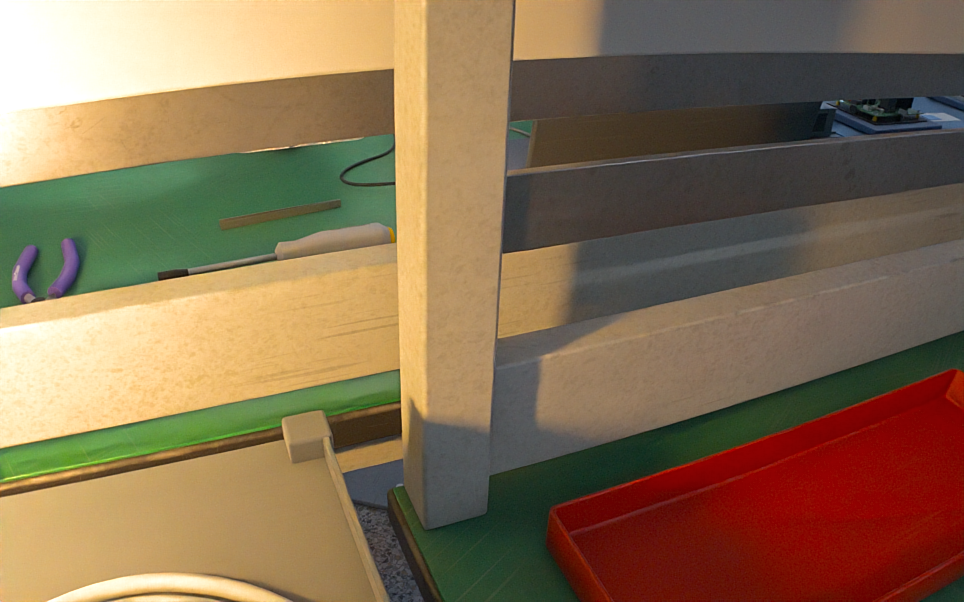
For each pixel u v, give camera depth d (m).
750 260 0.564
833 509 0.434
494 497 0.445
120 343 0.398
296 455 0.321
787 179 0.396
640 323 0.431
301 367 0.454
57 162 0.360
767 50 0.468
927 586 0.364
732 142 0.695
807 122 0.717
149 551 0.276
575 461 0.473
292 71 0.362
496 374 0.392
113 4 0.312
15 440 0.400
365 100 0.411
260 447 0.331
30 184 0.785
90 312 0.384
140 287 0.408
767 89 0.518
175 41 0.332
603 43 0.420
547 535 0.405
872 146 0.411
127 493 0.301
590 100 0.467
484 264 0.340
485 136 0.307
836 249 0.601
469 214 0.323
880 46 0.505
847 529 0.419
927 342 0.603
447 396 0.372
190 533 0.285
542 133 0.606
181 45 0.334
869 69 0.548
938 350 0.593
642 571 0.395
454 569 0.397
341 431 0.481
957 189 0.633
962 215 0.657
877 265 0.507
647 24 0.425
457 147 0.304
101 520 0.287
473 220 0.325
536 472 0.464
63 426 0.409
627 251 0.509
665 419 0.470
